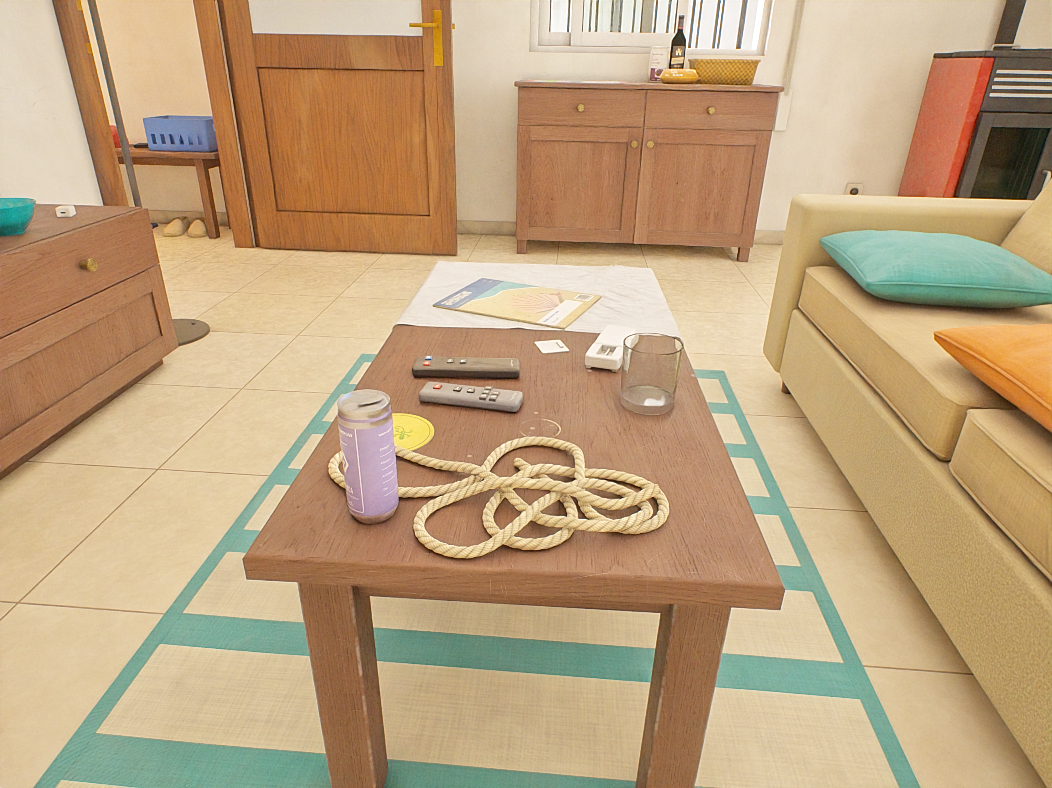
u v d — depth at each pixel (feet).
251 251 11.403
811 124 11.547
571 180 10.868
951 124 9.994
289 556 2.142
